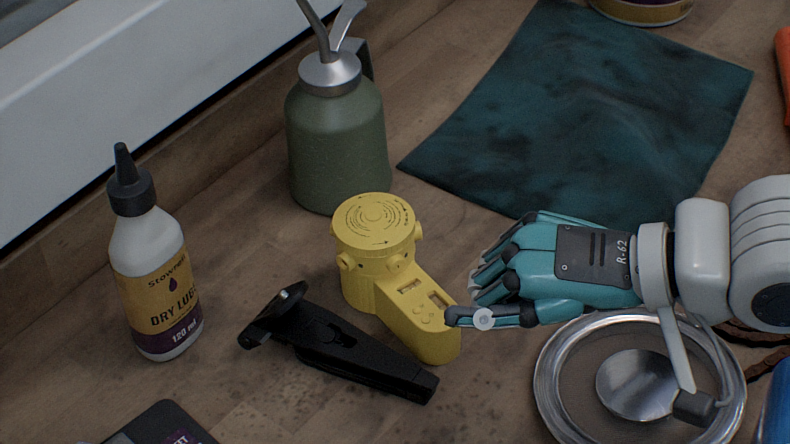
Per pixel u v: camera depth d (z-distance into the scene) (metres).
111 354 0.728
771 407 0.555
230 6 0.729
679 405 0.532
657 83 0.904
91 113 0.670
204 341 0.733
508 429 0.673
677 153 0.840
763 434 0.553
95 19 0.667
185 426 0.681
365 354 0.697
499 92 0.903
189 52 0.717
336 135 0.763
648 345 0.714
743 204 0.544
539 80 0.911
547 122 0.873
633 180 0.812
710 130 0.859
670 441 0.660
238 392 0.702
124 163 0.629
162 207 0.809
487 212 0.808
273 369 0.715
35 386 0.711
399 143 0.866
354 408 0.690
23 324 0.742
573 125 0.863
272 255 0.787
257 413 0.690
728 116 0.870
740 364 0.699
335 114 0.760
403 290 0.716
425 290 0.713
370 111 0.770
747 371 0.686
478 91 0.904
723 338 0.715
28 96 0.625
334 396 0.697
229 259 0.786
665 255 0.549
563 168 0.835
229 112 0.824
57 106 0.646
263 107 0.853
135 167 0.637
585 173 0.830
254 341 0.705
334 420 0.684
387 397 0.695
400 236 0.706
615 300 0.560
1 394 0.707
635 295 0.560
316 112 0.761
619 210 0.800
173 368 0.718
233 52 0.750
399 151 0.860
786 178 0.536
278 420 0.686
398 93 0.911
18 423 0.690
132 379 0.713
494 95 0.901
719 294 0.534
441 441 0.670
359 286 0.729
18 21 0.661
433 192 0.825
